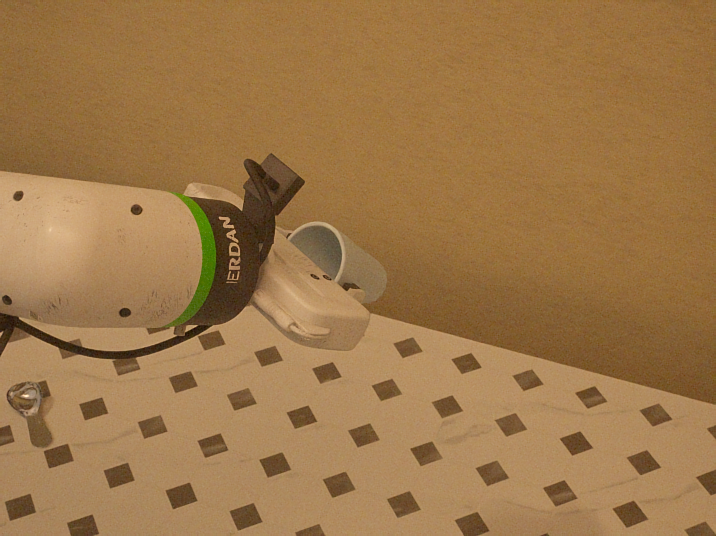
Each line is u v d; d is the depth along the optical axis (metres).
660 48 1.313
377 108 1.504
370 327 1.560
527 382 1.487
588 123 1.405
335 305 0.954
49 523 1.320
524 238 1.545
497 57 1.395
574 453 1.401
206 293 0.890
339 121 1.538
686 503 1.347
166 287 0.856
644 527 1.321
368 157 1.557
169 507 1.337
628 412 1.450
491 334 1.670
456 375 1.495
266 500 1.346
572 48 1.353
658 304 1.530
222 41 1.529
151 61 1.593
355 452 1.400
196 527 1.317
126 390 1.472
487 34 1.382
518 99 1.420
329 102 1.526
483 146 1.480
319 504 1.342
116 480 1.366
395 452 1.400
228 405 1.454
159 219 0.853
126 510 1.334
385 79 1.472
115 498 1.346
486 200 1.530
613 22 1.315
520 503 1.345
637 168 1.418
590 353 1.624
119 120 1.681
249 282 0.924
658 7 1.285
